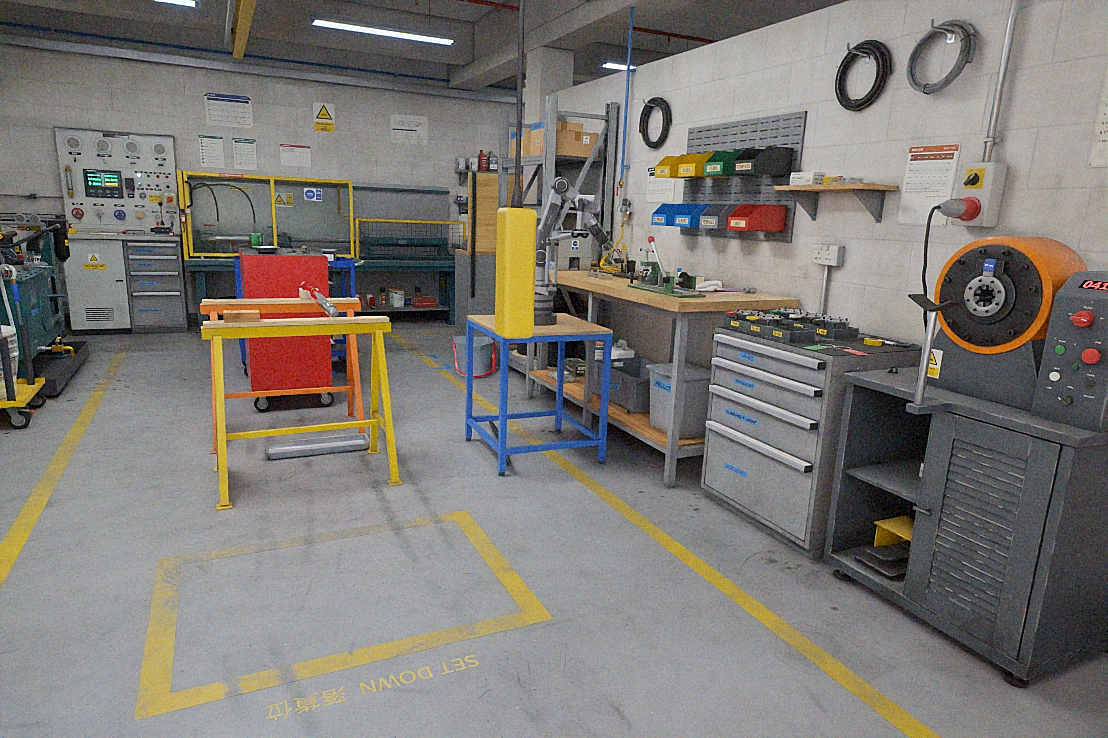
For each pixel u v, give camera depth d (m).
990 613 2.034
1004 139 2.496
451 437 3.943
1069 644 2.012
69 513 2.843
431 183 7.944
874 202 2.940
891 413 2.524
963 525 2.083
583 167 4.785
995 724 1.852
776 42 3.442
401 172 7.777
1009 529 1.963
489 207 6.041
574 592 2.390
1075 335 1.857
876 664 2.074
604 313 4.929
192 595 2.291
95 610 2.193
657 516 3.017
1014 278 2.012
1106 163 2.222
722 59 3.803
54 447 3.564
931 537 2.176
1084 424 1.852
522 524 2.888
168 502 2.974
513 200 1.322
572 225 5.501
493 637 2.123
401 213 7.814
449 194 8.059
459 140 7.973
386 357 5.939
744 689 1.938
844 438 2.458
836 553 2.556
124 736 1.693
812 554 2.682
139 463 3.392
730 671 2.011
